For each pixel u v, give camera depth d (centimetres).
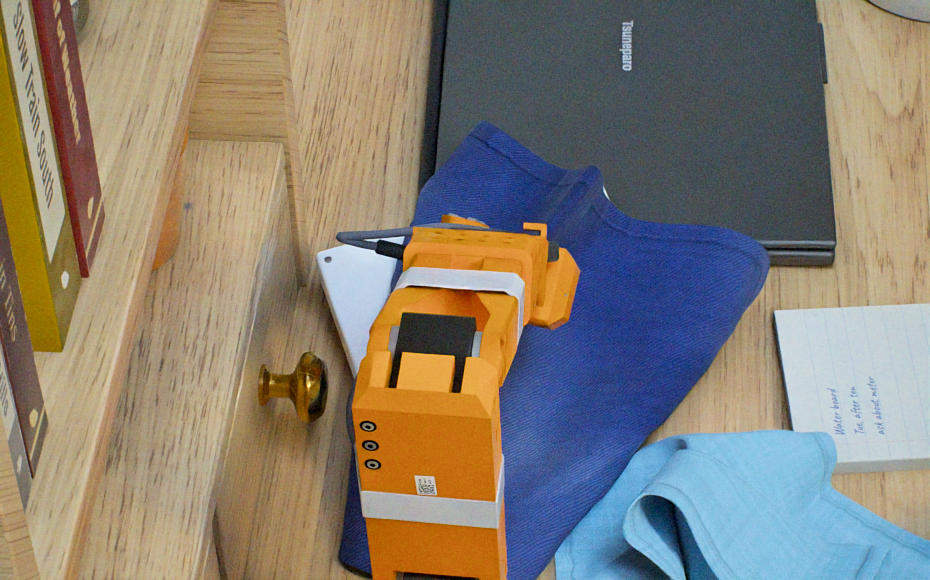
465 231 109.6
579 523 123.5
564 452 124.5
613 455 123.6
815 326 131.5
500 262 106.7
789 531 120.6
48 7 87.3
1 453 75.3
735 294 130.9
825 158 138.9
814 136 140.2
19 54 84.7
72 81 91.3
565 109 142.4
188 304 120.9
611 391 126.4
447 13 149.4
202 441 114.8
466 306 105.1
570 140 140.5
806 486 122.9
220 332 119.5
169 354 118.6
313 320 134.3
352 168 142.5
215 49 125.0
